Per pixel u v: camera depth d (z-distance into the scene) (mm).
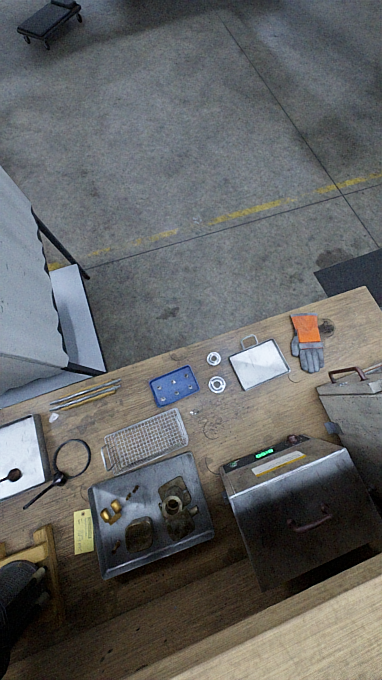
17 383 922
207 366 812
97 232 2075
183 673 188
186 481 708
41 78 2684
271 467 568
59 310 1608
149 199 2188
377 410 537
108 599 627
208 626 501
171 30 2987
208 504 693
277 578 456
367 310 879
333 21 3083
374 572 212
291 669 188
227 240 2064
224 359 820
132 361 1743
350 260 2013
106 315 1847
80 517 679
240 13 3116
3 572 578
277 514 487
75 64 2765
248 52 2867
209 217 2135
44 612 581
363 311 878
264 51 2876
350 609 199
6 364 712
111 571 637
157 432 749
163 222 2114
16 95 2595
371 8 3184
